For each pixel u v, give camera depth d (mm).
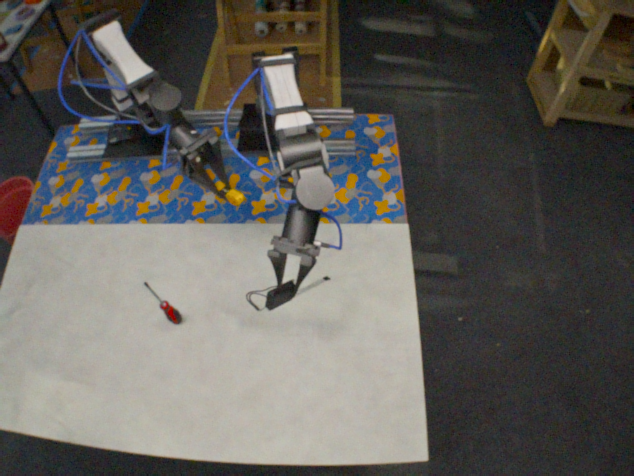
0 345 957
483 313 1842
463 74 2614
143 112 812
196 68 2622
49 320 999
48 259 1085
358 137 1294
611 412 1595
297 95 755
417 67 2632
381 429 894
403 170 2219
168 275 1069
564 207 2123
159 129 795
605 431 1555
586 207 2126
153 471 1503
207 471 1515
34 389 907
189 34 2817
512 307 1854
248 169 1233
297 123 725
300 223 709
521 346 1765
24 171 2231
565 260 1969
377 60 2657
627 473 1456
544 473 1489
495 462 1527
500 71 2650
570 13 2113
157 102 744
